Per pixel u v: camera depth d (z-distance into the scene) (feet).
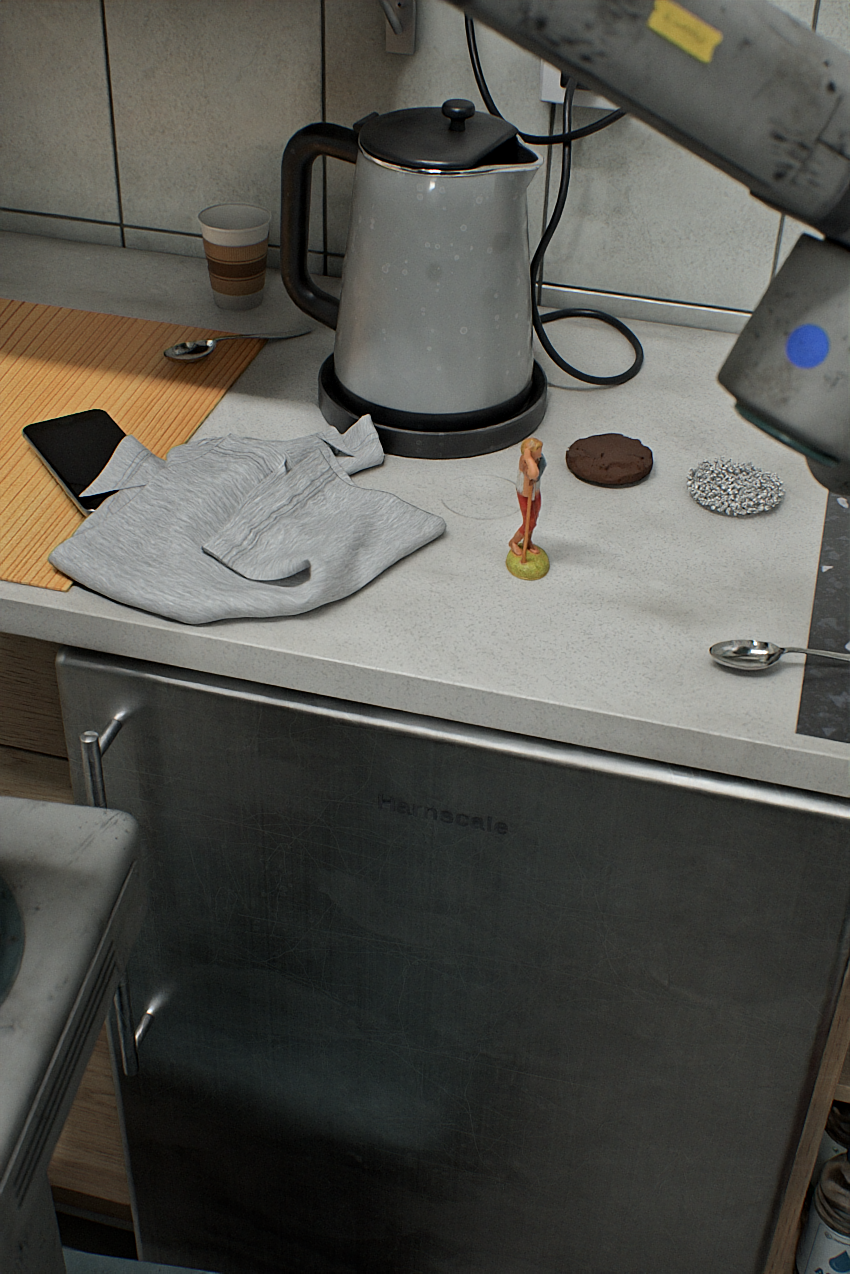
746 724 3.167
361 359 3.931
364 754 3.422
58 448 3.814
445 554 3.623
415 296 3.780
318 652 3.316
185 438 3.993
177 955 3.979
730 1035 3.618
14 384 4.196
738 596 3.522
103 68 4.634
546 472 3.927
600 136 4.364
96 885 2.647
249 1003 4.012
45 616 3.440
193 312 4.591
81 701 3.558
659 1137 3.889
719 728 3.154
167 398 4.157
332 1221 4.472
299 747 3.461
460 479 3.888
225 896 3.804
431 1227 4.361
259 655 3.341
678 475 3.933
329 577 3.395
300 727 3.427
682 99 1.914
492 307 3.830
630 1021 3.680
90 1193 4.976
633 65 1.873
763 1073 3.661
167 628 3.369
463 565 3.589
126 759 3.626
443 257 3.727
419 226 3.696
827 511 3.813
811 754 3.109
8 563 3.529
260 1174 4.433
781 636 3.407
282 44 4.451
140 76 4.618
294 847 3.645
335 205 4.689
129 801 3.703
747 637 3.401
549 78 4.184
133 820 2.791
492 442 3.973
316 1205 4.448
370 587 3.510
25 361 4.302
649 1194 4.026
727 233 4.425
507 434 3.989
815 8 4.039
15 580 3.479
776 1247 4.331
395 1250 4.472
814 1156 4.078
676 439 4.077
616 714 3.182
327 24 4.387
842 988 3.716
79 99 4.710
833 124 1.997
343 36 4.394
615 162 4.394
